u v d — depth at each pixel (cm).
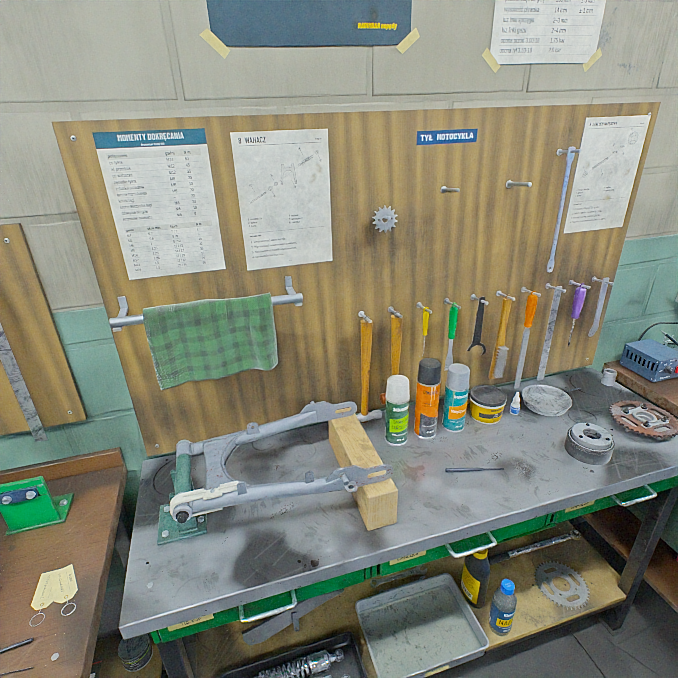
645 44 110.6
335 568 90.1
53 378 101.8
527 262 126.4
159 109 87.4
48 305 95.8
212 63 86.6
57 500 105.2
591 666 146.4
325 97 95.1
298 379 121.0
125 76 83.6
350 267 111.3
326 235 106.0
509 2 97.1
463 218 114.6
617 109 114.0
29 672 72.7
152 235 94.9
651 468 110.6
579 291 129.9
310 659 127.8
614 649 150.7
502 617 132.5
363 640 137.3
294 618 141.4
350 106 97.1
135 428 115.2
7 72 78.6
